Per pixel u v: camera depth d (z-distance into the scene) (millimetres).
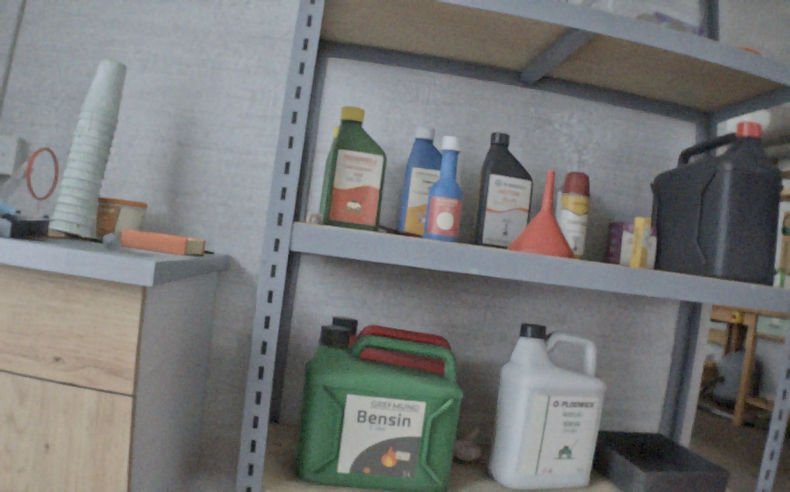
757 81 1115
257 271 1340
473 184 1371
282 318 1337
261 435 938
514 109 1378
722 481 1046
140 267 733
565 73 1325
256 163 1341
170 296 919
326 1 1108
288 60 1346
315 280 1348
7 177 1303
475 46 1248
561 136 1384
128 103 1323
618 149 1393
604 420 1388
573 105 1387
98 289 768
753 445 3484
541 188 1380
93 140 1109
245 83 1340
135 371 773
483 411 1370
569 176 1210
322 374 1011
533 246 1041
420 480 1021
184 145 1331
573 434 1101
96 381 767
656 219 1285
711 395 5280
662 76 1220
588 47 1143
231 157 1337
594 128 1390
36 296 762
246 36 1340
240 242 1338
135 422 789
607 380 1389
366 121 1356
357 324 1238
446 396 1026
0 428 757
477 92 1372
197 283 1115
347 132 1030
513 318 1375
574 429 1101
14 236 762
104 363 768
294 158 944
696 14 1411
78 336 766
